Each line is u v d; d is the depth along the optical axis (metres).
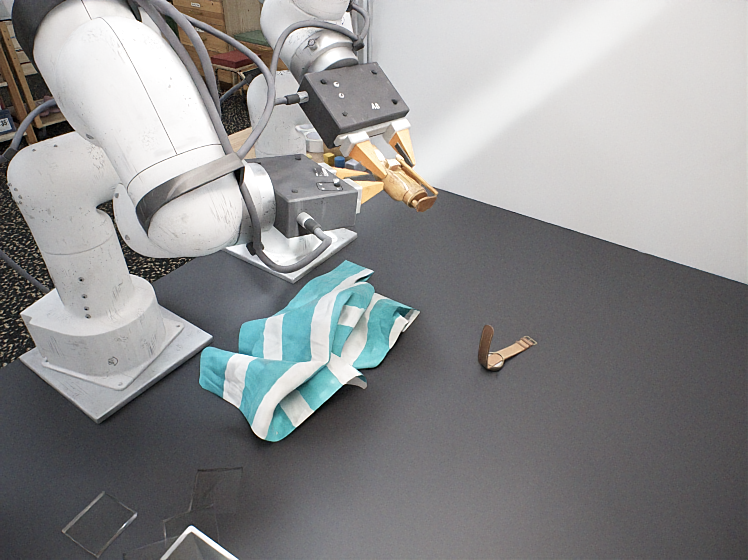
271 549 0.497
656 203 0.877
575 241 0.955
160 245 0.382
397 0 0.966
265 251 0.877
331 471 0.566
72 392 0.633
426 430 0.611
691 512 0.535
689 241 0.876
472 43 0.925
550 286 0.843
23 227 2.513
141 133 0.341
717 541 0.512
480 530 0.516
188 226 0.364
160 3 0.348
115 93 0.333
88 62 0.329
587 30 0.812
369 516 0.526
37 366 0.666
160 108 0.345
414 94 1.041
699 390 0.669
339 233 0.941
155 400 0.640
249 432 0.605
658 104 0.805
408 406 0.640
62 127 3.568
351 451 0.586
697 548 0.506
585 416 0.632
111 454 0.578
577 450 0.593
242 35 3.933
